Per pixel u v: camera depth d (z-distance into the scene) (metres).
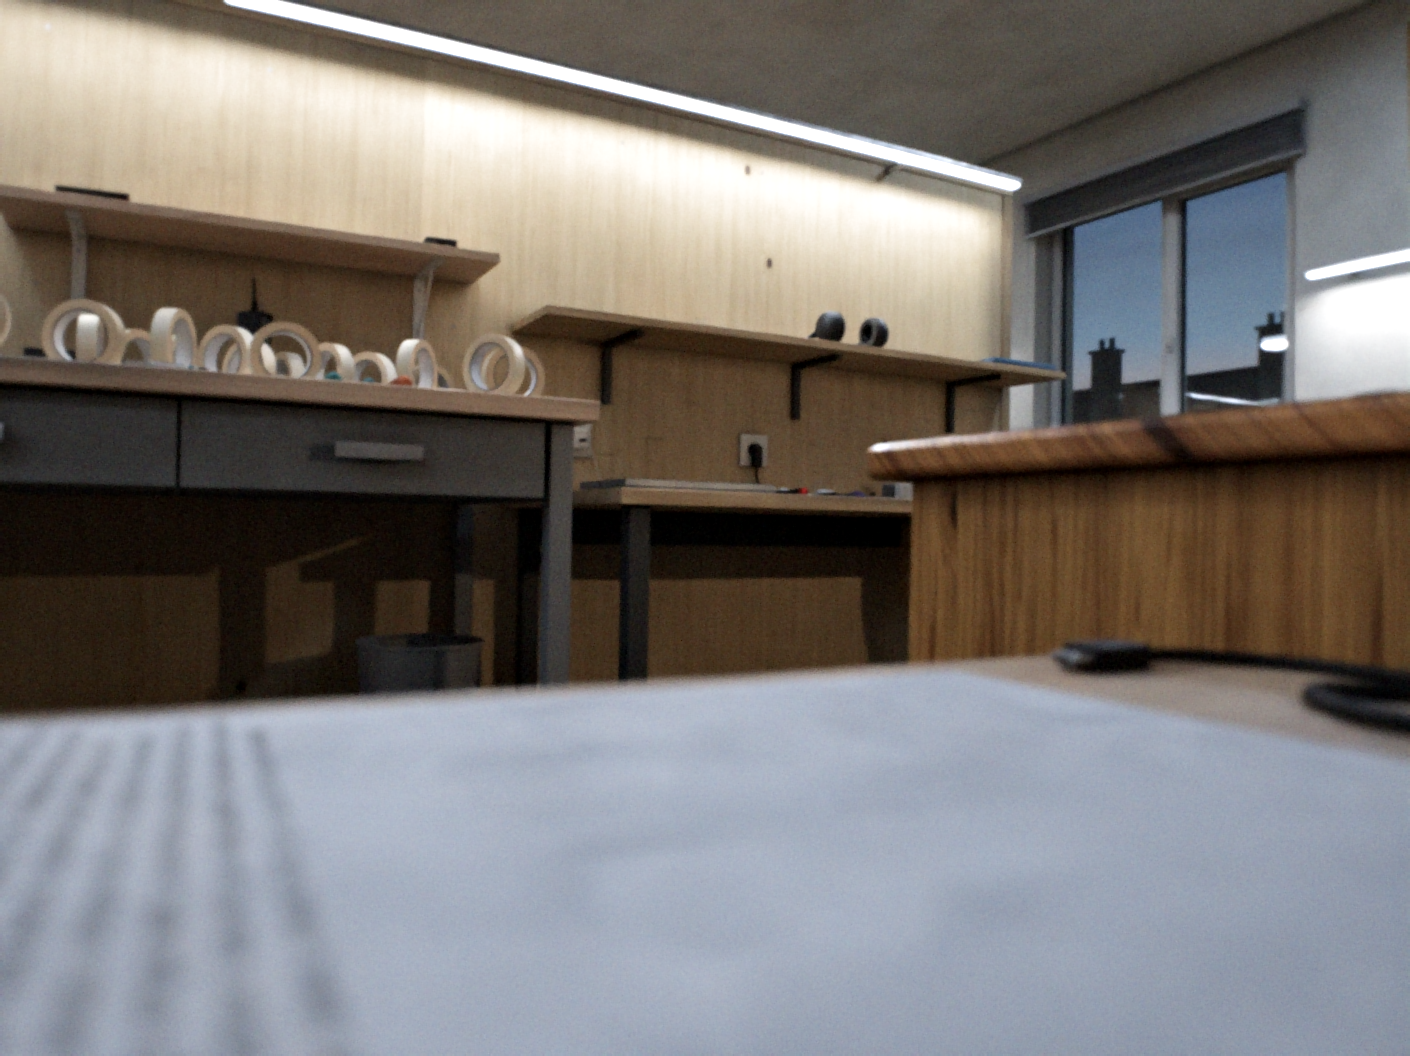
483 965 0.118
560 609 1.654
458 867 0.152
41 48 1.858
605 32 4.137
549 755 0.229
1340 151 3.803
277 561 2.073
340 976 0.114
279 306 2.071
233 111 2.023
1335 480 0.470
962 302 2.971
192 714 0.268
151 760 0.214
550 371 2.357
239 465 1.415
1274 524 0.497
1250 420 0.488
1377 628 0.452
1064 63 4.313
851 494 1.983
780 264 2.663
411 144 2.197
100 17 1.905
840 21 4.008
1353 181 3.759
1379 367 3.673
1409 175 3.579
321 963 0.118
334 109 2.118
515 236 2.314
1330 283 3.838
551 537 1.646
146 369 1.327
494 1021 0.105
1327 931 0.131
